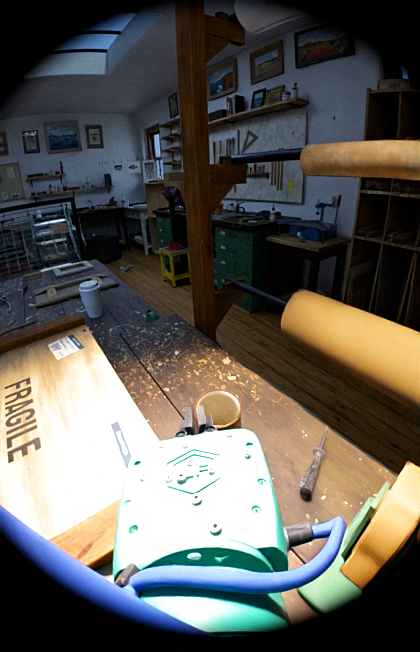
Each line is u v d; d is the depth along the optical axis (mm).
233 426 414
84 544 214
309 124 2481
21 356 519
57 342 564
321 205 2474
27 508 254
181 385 614
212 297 821
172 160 4714
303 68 2318
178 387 609
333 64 2076
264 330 2585
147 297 3416
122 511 138
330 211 2594
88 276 1556
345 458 432
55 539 214
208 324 847
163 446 190
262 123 2894
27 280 1638
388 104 1665
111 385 440
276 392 584
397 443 1404
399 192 1539
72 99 3950
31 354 525
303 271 3078
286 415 526
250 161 683
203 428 239
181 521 126
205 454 177
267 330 2583
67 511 257
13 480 282
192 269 805
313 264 2271
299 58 2283
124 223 5543
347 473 408
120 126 5367
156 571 87
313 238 2385
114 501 254
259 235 2599
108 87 3683
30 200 4802
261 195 3233
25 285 1482
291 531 135
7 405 395
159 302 3263
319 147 506
